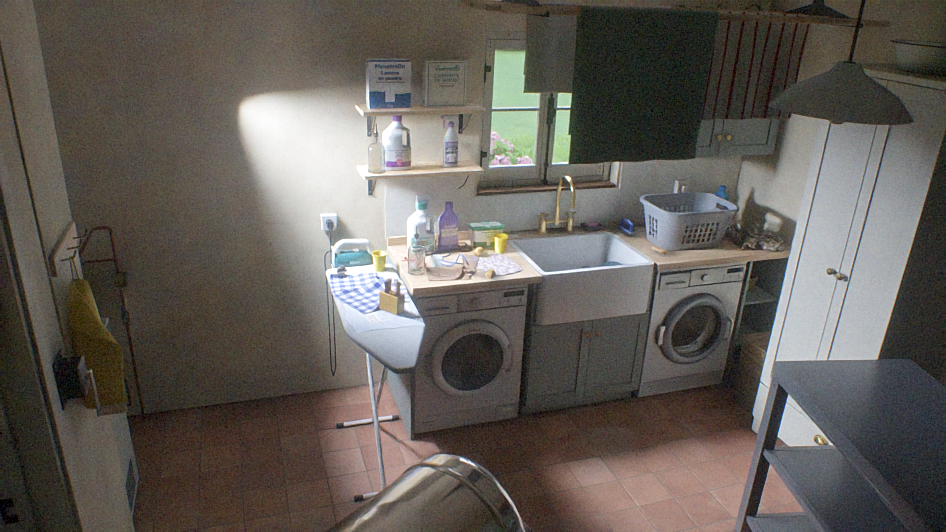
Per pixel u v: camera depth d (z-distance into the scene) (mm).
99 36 3087
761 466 2981
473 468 1847
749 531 3127
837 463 2860
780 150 4116
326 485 3372
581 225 4206
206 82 3301
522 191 4049
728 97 2536
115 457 2435
